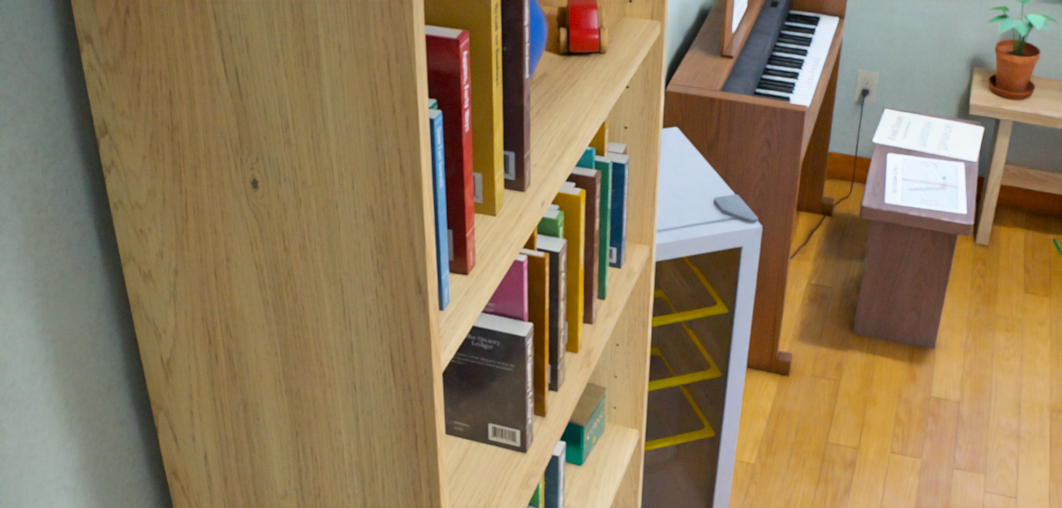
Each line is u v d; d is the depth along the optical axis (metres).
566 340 1.711
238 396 1.192
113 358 1.221
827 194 4.385
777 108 3.152
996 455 3.257
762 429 3.361
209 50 0.998
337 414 1.158
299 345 1.130
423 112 0.969
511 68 1.286
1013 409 3.411
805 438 3.329
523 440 1.540
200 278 1.130
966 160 3.583
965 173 3.523
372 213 1.026
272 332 1.133
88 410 1.194
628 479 2.201
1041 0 3.919
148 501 1.324
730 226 2.575
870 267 3.581
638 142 1.858
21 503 1.115
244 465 1.241
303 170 1.027
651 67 1.790
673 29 3.505
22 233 1.059
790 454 3.277
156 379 1.221
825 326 3.743
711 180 2.732
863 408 3.427
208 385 1.199
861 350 3.643
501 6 1.254
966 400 3.447
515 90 1.298
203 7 0.979
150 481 1.322
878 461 3.248
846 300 3.853
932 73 4.167
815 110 3.397
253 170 1.045
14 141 1.028
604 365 2.091
